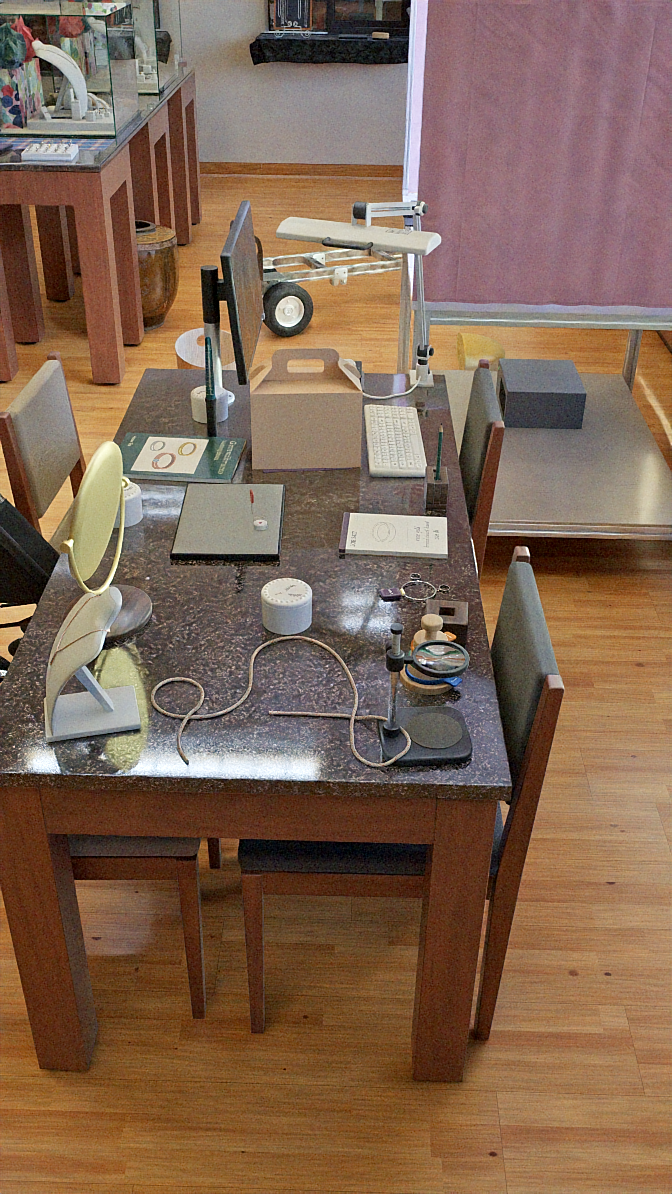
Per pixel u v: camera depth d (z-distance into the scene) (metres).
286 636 1.884
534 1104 1.976
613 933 2.303
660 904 2.371
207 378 2.489
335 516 2.257
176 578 2.047
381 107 8.033
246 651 1.854
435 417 2.688
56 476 2.710
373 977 2.202
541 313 2.981
